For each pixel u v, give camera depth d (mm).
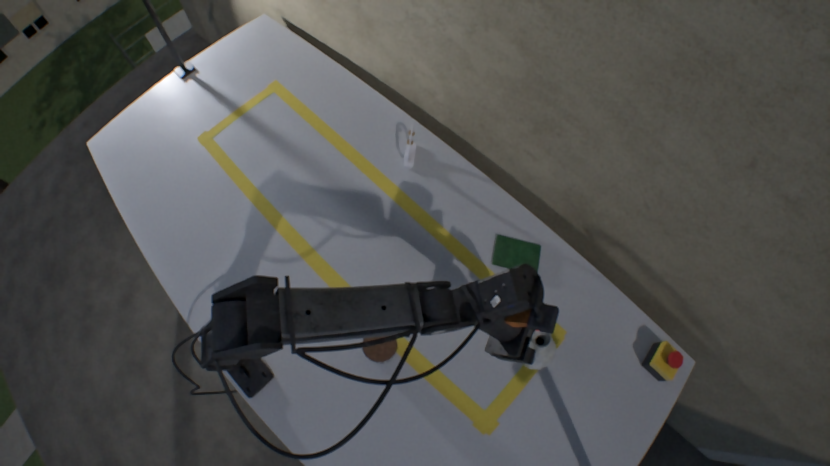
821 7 237
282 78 999
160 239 785
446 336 747
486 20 636
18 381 1161
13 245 1430
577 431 676
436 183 886
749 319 630
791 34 284
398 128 944
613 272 916
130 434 1170
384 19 828
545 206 939
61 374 1218
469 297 477
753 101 380
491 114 832
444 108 942
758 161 428
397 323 419
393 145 922
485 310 465
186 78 993
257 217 824
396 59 921
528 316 477
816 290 452
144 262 1476
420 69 887
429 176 892
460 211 860
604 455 654
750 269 558
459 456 651
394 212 849
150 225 797
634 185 668
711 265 636
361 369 710
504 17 603
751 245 527
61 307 1342
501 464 647
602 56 525
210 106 950
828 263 408
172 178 852
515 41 628
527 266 473
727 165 478
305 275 779
